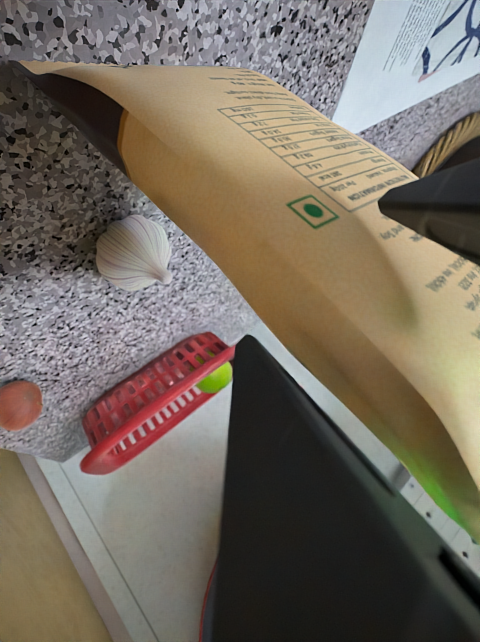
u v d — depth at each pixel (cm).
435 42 24.0
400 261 6.1
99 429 29.8
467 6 23.0
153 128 7.4
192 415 43.8
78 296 19.4
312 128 8.8
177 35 12.4
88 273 18.5
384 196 6.2
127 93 7.8
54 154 12.6
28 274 15.9
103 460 31.8
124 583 34.8
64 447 35.6
